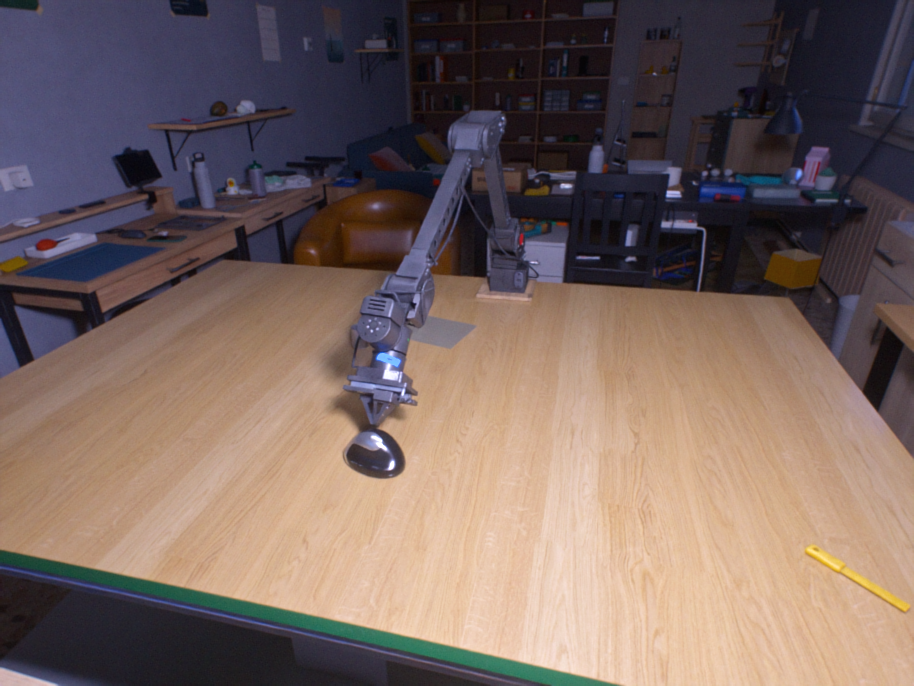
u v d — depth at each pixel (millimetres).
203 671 1251
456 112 7165
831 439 980
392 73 5670
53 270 2089
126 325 1466
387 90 5594
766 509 835
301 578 739
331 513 843
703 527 805
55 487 911
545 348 1303
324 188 3690
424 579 733
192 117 3075
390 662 1202
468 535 799
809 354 1252
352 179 4463
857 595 704
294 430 1034
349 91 4813
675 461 935
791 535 790
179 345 1356
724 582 722
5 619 1657
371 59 5166
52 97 2319
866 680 611
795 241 4379
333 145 4639
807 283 3152
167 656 1285
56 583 823
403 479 907
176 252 2337
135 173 2589
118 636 1333
